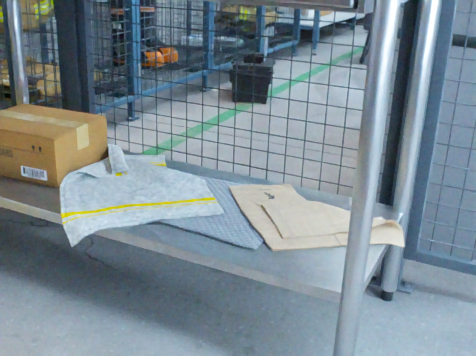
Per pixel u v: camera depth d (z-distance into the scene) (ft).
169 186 4.749
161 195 4.593
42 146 4.634
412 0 4.196
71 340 4.209
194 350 4.159
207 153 8.040
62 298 4.699
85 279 4.976
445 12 4.124
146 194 4.596
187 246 3.903
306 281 3.544
